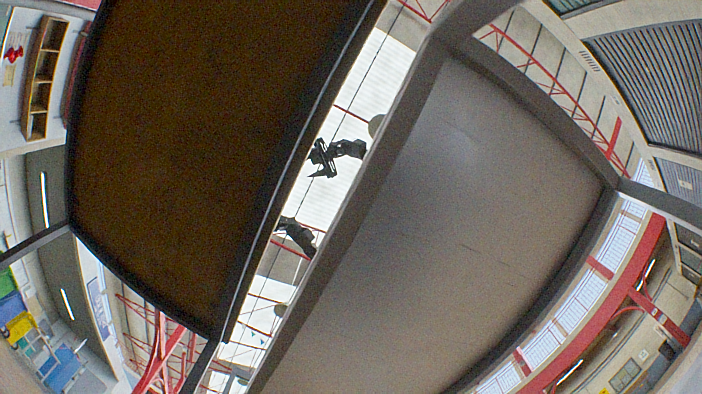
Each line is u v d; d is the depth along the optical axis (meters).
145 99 0.396
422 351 0.386
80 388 2.197
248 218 0.415
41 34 0.785
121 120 0.406
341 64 0.385
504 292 0.354
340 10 0.363
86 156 0.426
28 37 0.675
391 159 0.275
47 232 0.349
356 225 0.294
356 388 0.419
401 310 0.359
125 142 0.417
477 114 0.290
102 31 0.352
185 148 0.419
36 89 1.069
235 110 0.403
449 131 0.295
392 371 0.401
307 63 0.385
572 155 0.298
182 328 6.618
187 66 0.384
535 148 0.297
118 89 0.389
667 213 0.153
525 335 0.350
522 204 0.316
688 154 0.938
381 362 0.393
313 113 0.398
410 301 0.354
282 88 0.395
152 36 0.366
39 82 0.986
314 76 0.361
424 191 0.313
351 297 0.353
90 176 0.438
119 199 0.449
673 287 2.784
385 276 0.343
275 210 0.443
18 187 2.167
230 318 0.514
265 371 0.371
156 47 0.372
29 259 2.543
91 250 0.459
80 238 0.453
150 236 0.468
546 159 0.300
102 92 0.389
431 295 0.352
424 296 0.352
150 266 0.489
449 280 0.345
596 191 0.311
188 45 0.374
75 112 0.379
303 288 0.318
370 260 0.337
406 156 0.304
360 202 0.287
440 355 0.390
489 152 0.300
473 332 0.376
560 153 0.298
